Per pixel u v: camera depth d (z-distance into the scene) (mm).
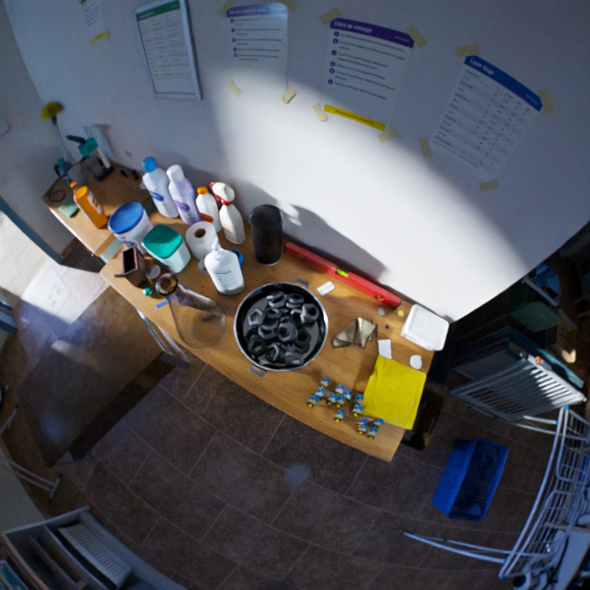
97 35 390
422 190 476
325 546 977
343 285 837
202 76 480
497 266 488
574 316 1699
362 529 1029
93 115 832
